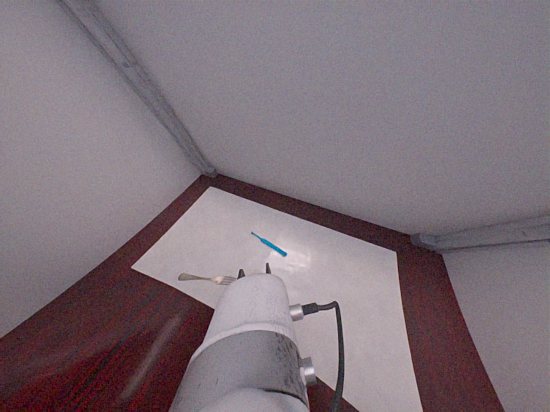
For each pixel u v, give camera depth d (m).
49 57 0.314
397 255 0.460
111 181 0.412
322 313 0.379
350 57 0.216
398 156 0.297
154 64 0.354
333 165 0.372
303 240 0.486
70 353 0.366
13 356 0.374
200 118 0.425
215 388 0.065
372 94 0.236
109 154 0.393
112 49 0.339
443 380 0.335
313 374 0.085
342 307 0.386
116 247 0.476
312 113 0.288
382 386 0.324
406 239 0.489
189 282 0.422
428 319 0.381
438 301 0.401
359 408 0.310
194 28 0.268
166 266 0.447
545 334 0.305
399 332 0.365
